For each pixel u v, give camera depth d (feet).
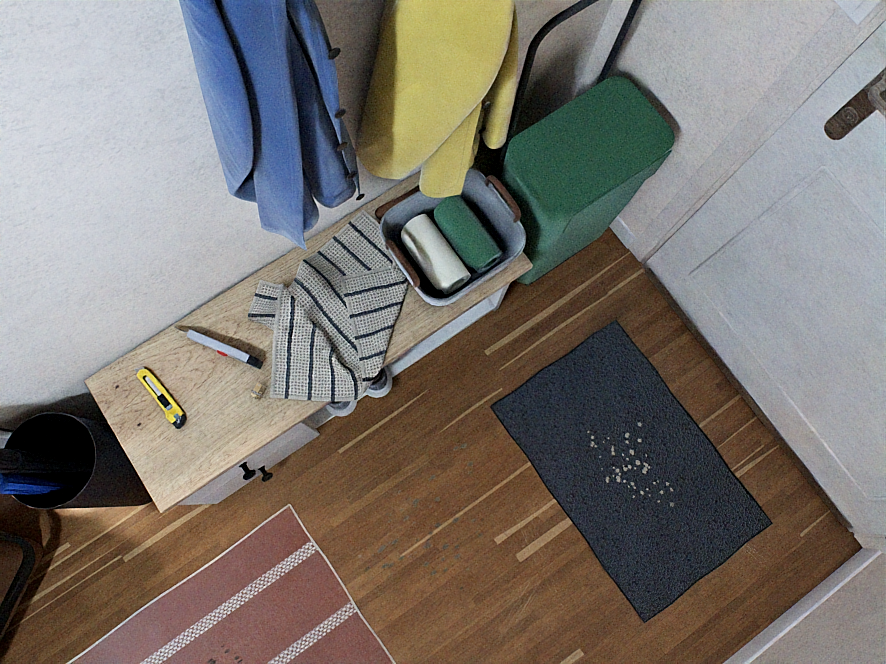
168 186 3.565
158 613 5.864
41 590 5.898
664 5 4.425
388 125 3.783
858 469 5.447
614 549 6.056
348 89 3.805
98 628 5.836
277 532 6.040
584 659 5.851
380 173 4.298
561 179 4.736
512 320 6.542
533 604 5.949
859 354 4.668
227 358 4.910
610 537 6.079
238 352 4.767
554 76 5.382
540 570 6.019
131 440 4.762
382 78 3.436
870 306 4.321
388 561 6.011
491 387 6.388
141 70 2.775
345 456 6.216
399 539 6.056
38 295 3.689
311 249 5.114
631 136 4.824
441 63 3.191
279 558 5.987
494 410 6.324
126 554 5.982
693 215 5.433
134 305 4.444
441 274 4.822
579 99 4.885
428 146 3.910
